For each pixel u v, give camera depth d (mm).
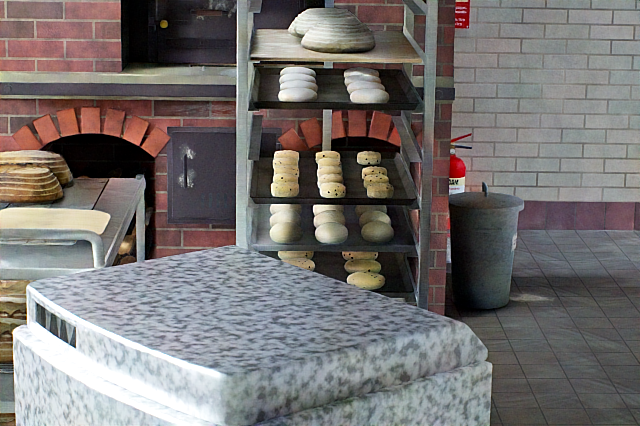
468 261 6206
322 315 2814
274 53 3550
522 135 7527
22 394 2966
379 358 2668
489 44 7419
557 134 7530
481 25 7397
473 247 6179
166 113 5848
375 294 2957
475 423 2845
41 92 5761
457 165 7395
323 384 2593
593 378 5420
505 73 7454
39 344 2910
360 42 3558
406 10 4062
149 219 6085
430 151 3516
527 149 7544
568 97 7488
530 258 7075
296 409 2563
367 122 5874
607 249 7266
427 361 2749
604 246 7323
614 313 6219
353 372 2634
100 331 2706
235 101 5843
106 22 5763
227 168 5879
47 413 2856
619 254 7175
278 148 5860
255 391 2497
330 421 2600
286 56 3498
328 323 2766
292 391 2550
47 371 2832
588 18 7400
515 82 7465
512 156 7551
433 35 3455
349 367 2625
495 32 7406
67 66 5798
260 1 3705
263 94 3726
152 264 3150
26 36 5768
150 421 2572
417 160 3536
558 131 7527
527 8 7383
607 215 7631
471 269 6209
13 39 5770
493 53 7430
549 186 7590
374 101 3571
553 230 7630
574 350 5732
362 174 3846
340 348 2624
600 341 5847
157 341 2645
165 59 6064
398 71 4089
